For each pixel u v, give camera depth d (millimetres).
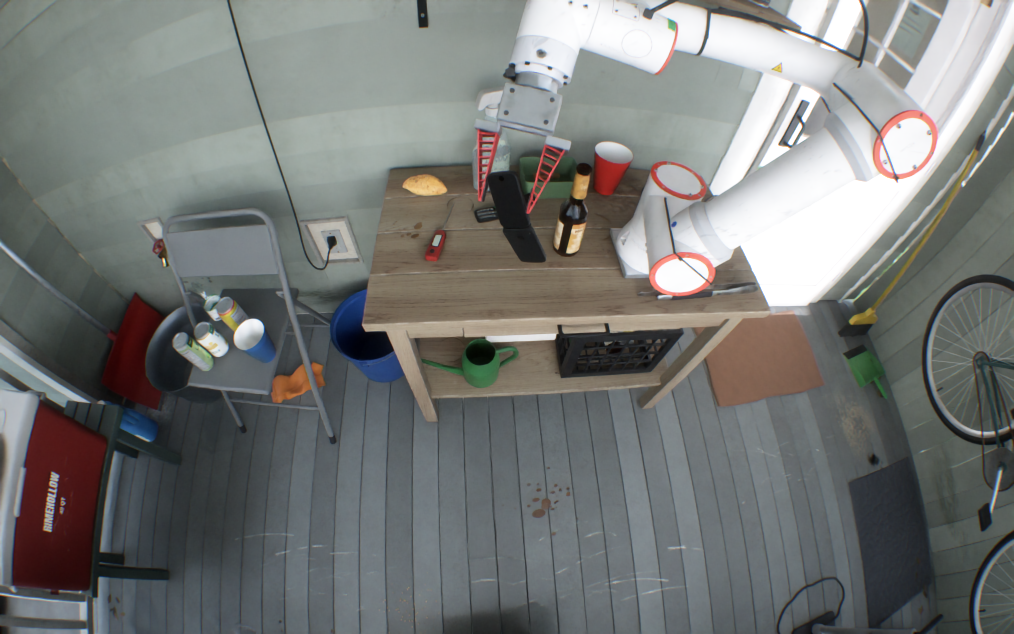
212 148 870
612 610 1089
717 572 1137
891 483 1251
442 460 1351
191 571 1036
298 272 1384
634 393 1506
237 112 795
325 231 1230
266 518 1189
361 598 1081
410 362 978
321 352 1551
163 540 1076
